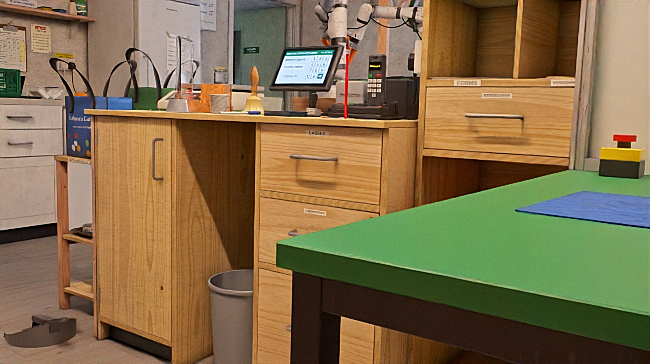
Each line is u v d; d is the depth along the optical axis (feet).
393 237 1.748
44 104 12.599
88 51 15.508
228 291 6.271
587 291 1.261
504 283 1.302
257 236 5.801
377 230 1.844
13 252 11.723
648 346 1.137
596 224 2.059
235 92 7.723
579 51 4.055
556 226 1.999
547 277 1.361
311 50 7.269
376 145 4.958
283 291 5.664
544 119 4.645
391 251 1.571
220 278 6.908
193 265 6.745
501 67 5.894
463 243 1.694
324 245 1.618
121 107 7.868
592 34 4.000
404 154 5.124
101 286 7.349
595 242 1.760
